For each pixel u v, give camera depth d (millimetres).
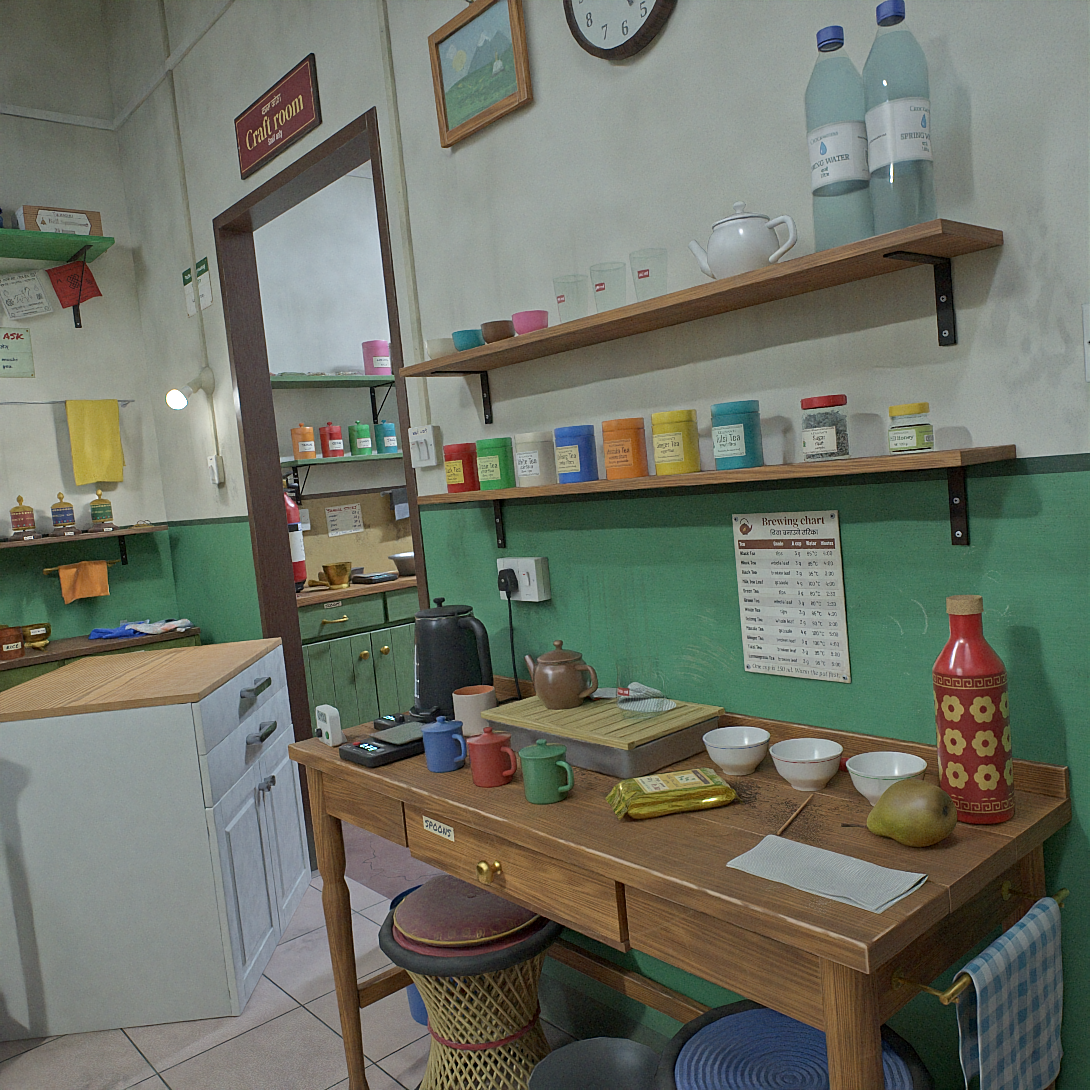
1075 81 1102
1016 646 1234
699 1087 1249
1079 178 1111
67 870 2222
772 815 1238
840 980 939
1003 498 1223
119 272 3475
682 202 1555
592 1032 2006
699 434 1588
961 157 1210
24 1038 2249
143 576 3524
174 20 2971
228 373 2991
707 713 1531
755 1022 1379
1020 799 1210
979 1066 1022
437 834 1503
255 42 2589
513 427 1956
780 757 1306
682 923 1117
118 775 2209
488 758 1454
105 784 2210
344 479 4065
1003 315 1195
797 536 1461
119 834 2219
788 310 1429
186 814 2220
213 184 2903
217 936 2244
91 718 2197
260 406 2986
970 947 1109
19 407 3260
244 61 2651
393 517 4222
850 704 1432
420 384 2172
